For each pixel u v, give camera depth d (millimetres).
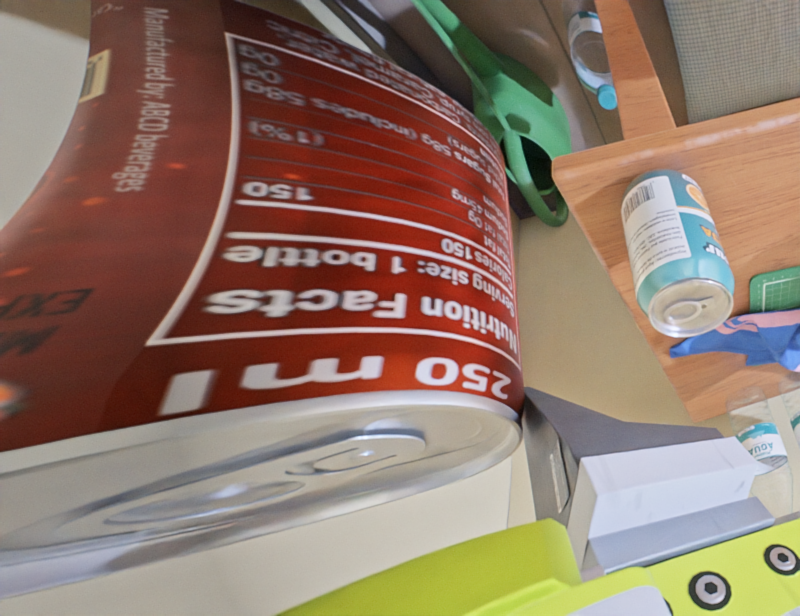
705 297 278
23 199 429
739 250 419
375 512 483
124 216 104
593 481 81
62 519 98
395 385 92
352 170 118
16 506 93
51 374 87
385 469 115
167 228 102
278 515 115
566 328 851
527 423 123
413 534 511
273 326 92
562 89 956
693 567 83
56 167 114
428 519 528
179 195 107
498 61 841
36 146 450
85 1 535
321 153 118
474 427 114
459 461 125
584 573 65
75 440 83
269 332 91
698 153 328
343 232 107
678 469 91
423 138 135
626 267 392
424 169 127
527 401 124
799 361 596
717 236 302
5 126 448
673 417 727
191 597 403
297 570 437
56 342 90
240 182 110
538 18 867
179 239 101
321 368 89
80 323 92
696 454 98
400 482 123
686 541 87
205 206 106
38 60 484
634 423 112
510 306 128
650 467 89
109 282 96
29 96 466
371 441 102
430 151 133
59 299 95
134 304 94
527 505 661
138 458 90
